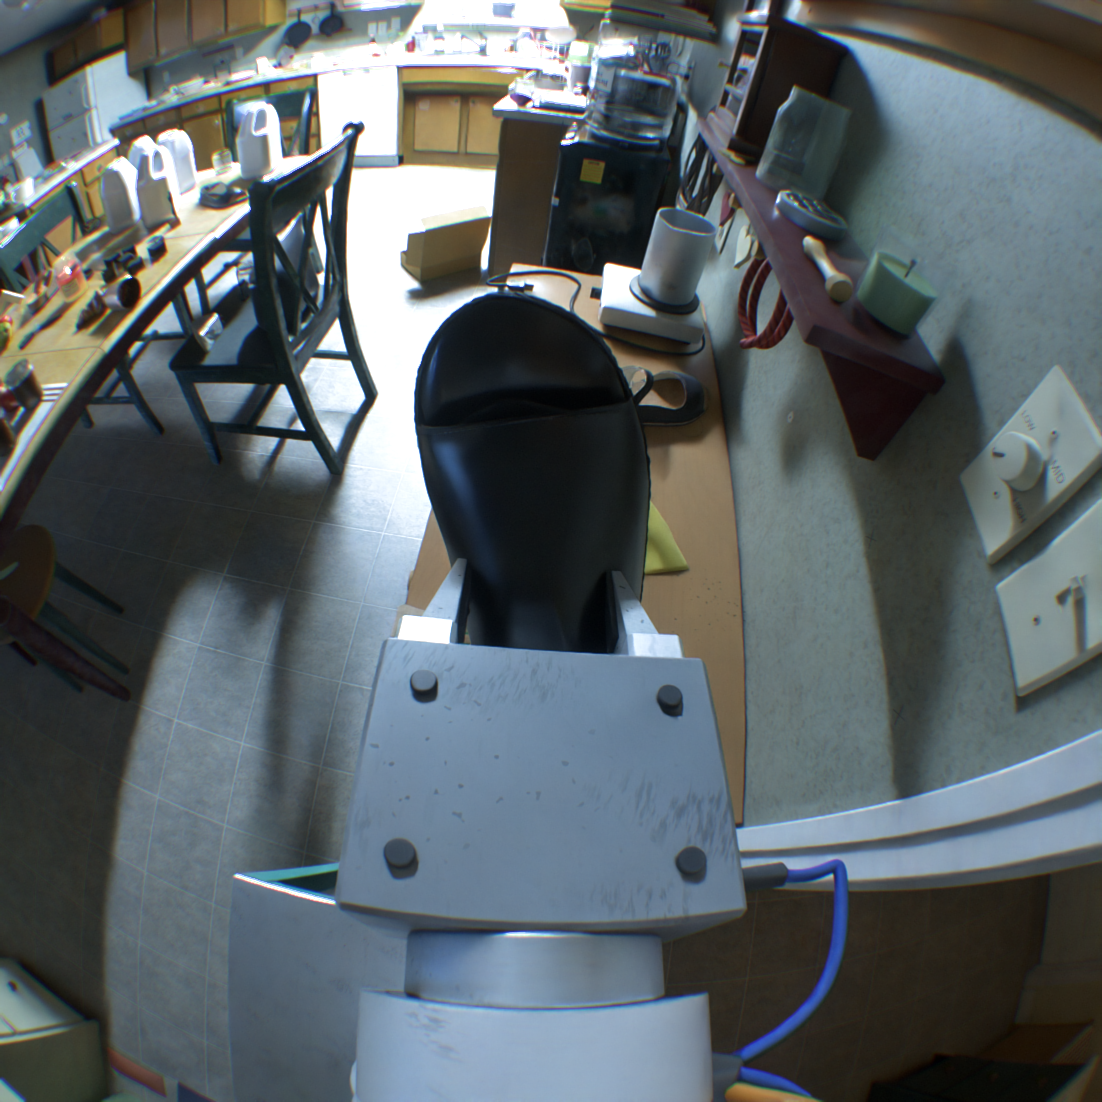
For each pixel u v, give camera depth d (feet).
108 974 2.266
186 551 4.543
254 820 3.464
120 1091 1.426
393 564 4.799
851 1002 3.023
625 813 0.317
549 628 0.520
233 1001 1.119
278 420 5.506
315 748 3.869
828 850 1.073
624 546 0.635
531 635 0.516
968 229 0.796
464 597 0.543
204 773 3.561
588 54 6.678
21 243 2.740
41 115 5.055
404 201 8.773
